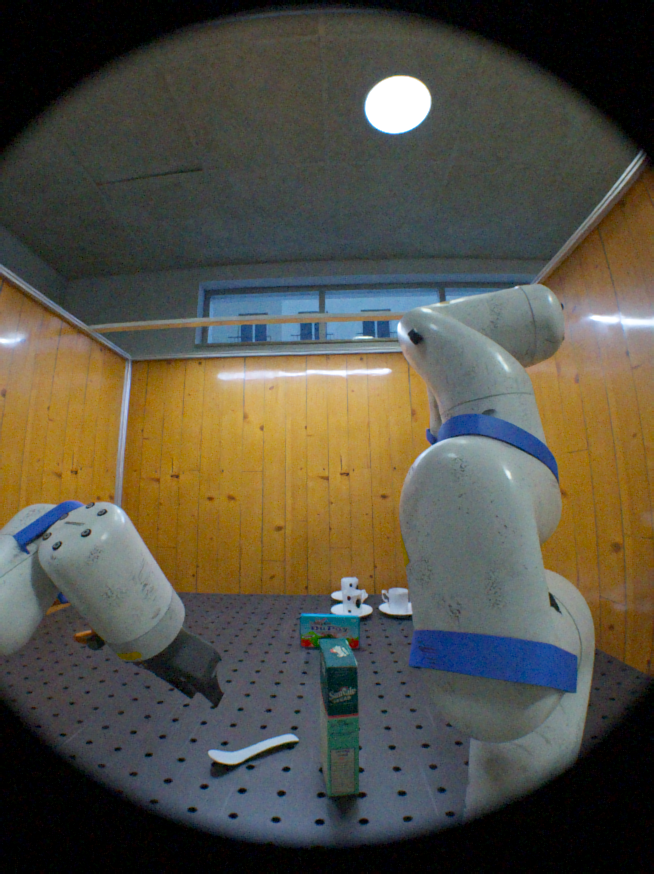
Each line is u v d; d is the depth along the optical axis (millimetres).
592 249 768
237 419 1507
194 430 1505
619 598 698
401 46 1104
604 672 631
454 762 443
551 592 250
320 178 1760
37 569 268
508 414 290
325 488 1441
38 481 1039
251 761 460
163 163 1625
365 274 2413
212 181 1752
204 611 1158
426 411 1481
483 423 268
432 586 231
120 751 450
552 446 984
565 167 1601
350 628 880
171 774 416
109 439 1428
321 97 1331
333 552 1396
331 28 1040
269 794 393
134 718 545
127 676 693
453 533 224
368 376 1517
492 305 367
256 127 1462
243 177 1739
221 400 1524
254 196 1869
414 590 245
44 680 625
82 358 1262
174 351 2371
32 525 283
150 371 1561
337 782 393
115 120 1356
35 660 706
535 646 187
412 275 2419
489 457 227
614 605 711
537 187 1756
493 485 217
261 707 608
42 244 2100
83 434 1266
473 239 2211
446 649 211
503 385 296
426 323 346
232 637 942
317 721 565
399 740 506
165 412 1525
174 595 330
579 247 815
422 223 2085
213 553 1413
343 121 1443
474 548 214
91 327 1288
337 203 1934
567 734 228
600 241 737
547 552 1001
